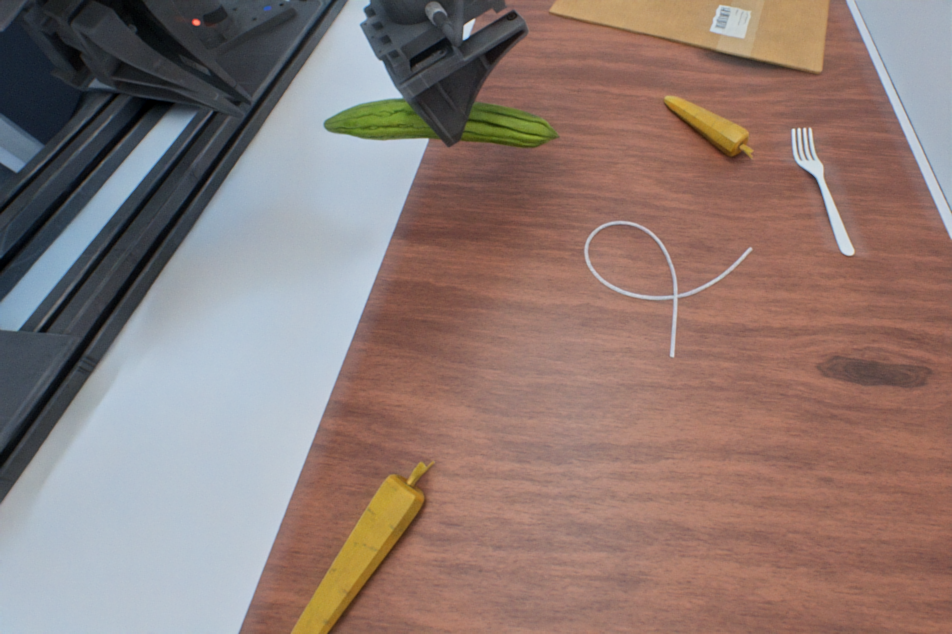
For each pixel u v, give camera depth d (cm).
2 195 43.3
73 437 35.4
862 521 33.1
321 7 61.5
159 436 35.6
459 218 47.4
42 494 33.3
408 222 47.0
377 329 40.5
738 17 68.7
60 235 45.7
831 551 32.0
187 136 48.1
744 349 40.1
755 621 29.8
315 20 63.0
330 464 34.5
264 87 52.5
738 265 44.9
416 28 30.1
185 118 55.3
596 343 40.2
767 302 42.7
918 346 40.6
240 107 51.2
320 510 32.8
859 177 51.7
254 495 33.5
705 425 36.5
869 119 57.2
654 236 46.2
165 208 43.4
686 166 52.1
